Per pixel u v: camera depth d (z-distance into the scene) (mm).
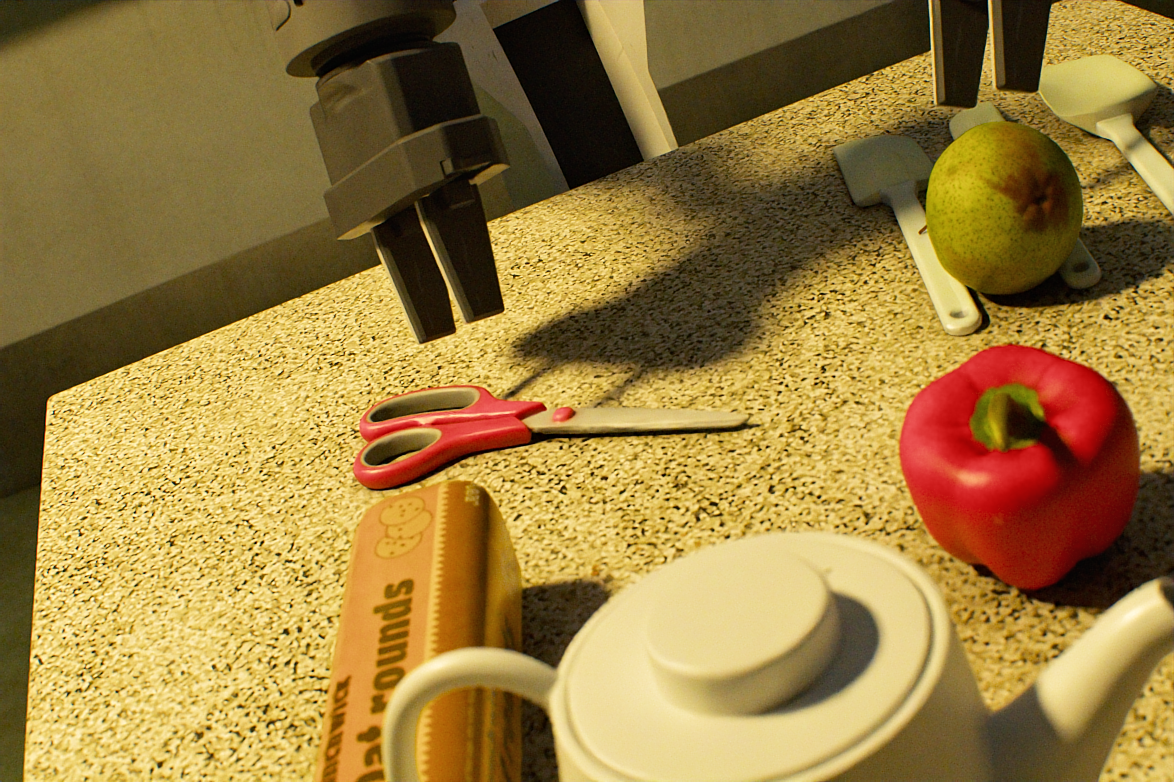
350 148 791
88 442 939
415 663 547
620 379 818
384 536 624
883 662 386
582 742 395
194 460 878
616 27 1199
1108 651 381
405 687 425
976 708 396
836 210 918
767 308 839
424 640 557
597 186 1054
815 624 385
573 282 936
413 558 605
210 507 826
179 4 2545
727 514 687
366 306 993
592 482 741
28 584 2461
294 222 2723
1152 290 743
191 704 679
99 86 2556
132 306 2695
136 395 978
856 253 864
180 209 2662
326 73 789
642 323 865
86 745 674
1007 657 561
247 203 2689
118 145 2597
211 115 2621
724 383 785
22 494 2745
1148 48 993
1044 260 745
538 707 612
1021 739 395
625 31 1200
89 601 778
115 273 2670
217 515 817
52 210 2605
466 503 633
